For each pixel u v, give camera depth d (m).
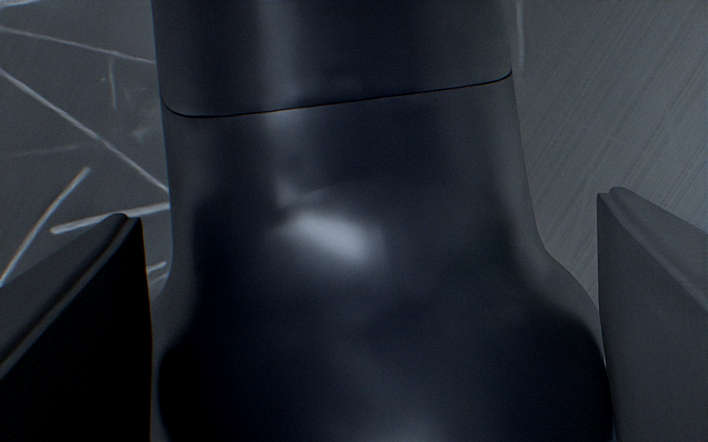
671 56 0.205
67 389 0.108
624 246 0.130
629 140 0.208
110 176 0.189
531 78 0.200
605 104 0.205
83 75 0.182
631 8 0.200
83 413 0.112
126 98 0.185
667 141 0.210
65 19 0.179
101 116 0.185
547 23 0.198
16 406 0.096
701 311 0.107
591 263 0.214
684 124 0.209
